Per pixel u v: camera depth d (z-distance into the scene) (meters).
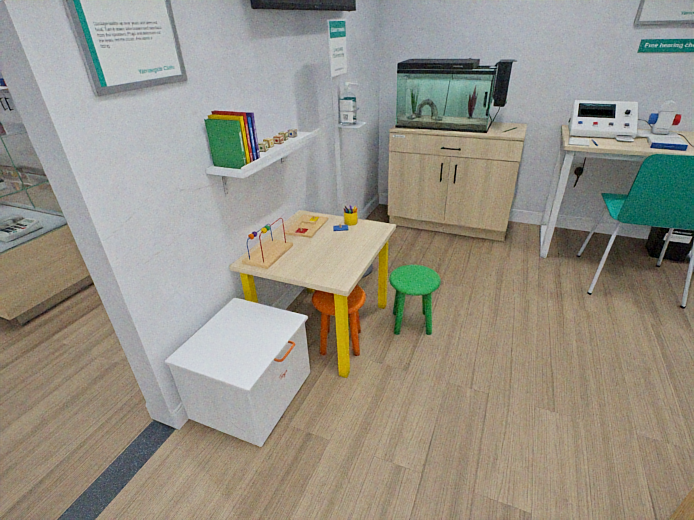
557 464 1.421
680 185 1.859
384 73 2.957
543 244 2.591
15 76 0.947
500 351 1.909
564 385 1.723
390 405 1.660
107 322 2.185
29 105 0.978
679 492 1.326
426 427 1.565
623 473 1.387
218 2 1.395
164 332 1.440
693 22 2.189
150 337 1.384
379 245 1.806
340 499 1.339
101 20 1.029
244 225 1.768
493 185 2.621
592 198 2.831
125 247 1.227
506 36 2.558
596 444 1.483
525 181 2.948
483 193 2.673
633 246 2.728
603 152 2.183
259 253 1.738
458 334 2.020
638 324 2.046
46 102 0.954
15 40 0.889
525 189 2.976
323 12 2.066
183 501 1.348
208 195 1.523
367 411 1.638
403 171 2.814
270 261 1.677
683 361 1.821
